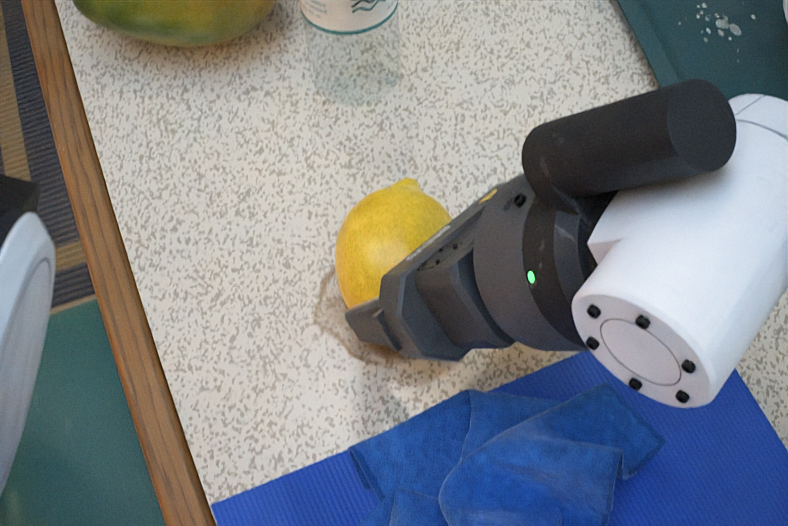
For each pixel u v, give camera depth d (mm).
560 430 628
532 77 792
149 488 920
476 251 520
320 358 679
